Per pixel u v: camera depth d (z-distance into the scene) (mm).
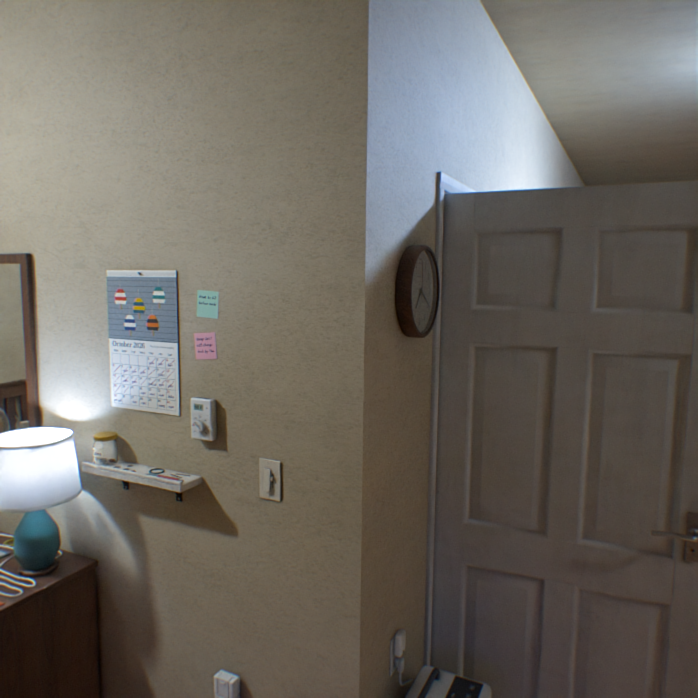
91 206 1837
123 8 1700
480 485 2010
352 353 1487
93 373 1909
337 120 1440
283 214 1534
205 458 1736
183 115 1644
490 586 2032
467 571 2069
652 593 1818
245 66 1539
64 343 1956
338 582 1575
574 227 1800
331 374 1520
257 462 1654
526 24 2419
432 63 1790
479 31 2238
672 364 1737
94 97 1785
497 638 2041
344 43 1411
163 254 1728
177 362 1740
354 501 1528
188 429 1754
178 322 1729
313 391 1549
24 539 1820
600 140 4373
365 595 1578
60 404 1996
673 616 1800
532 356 1899
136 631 1944
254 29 1516
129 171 1753
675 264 1703
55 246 1927
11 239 2020
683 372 1731
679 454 1753
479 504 2018
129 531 1910
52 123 1875
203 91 1606
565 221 1809
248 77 1539
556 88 3212
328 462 1551
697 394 1711
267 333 1594
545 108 3584
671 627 1805
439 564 2097
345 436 1520
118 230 1797
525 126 3172
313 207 1493
